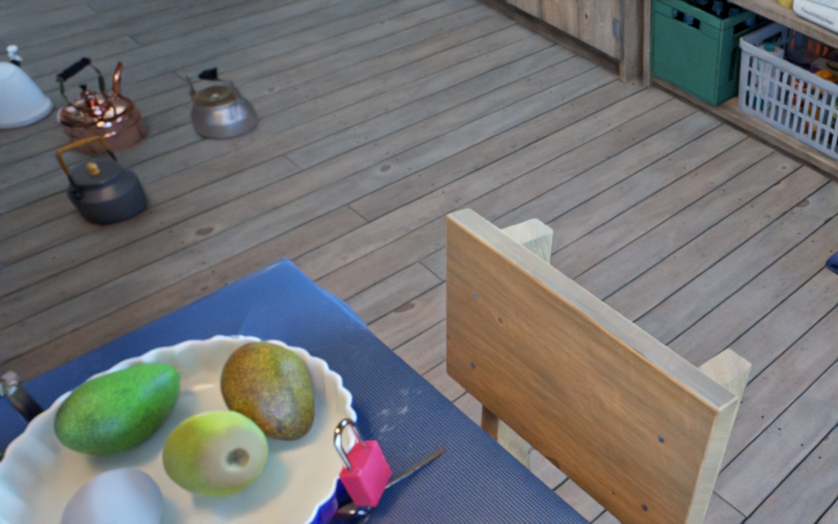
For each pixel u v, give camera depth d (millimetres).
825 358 1922
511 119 2541
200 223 2079
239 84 2557
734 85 2592
